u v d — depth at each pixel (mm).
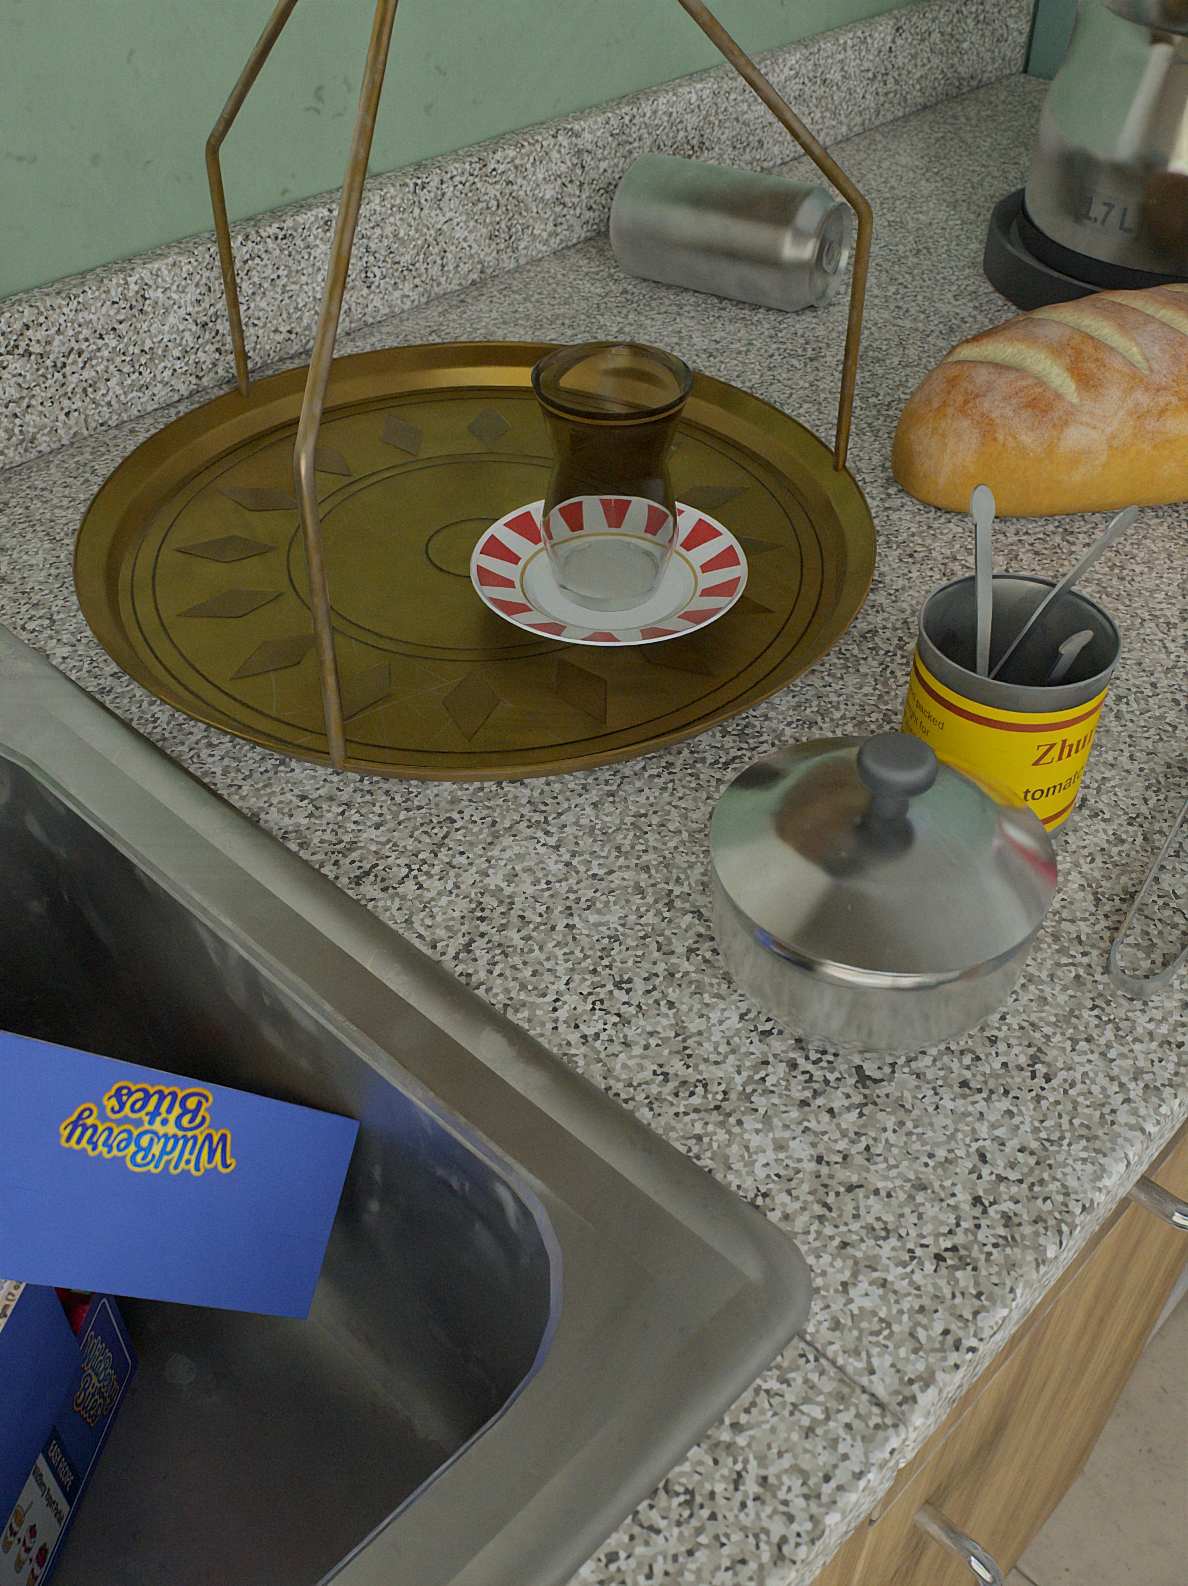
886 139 1048
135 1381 535
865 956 395
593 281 860
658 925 484
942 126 1071
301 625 601
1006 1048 449
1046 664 522
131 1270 411
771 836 419
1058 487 646
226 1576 486
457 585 624
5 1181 386
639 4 871
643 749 523
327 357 442
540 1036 450
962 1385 386
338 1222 514
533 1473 350
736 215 794
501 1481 348
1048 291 815
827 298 829
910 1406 366
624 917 487
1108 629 490
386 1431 523
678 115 910
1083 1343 731
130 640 593
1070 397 633
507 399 747
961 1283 390
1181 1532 1201
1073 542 659
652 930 483
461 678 577
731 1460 355
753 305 838
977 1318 383
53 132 655
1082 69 782
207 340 740
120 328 702
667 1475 352
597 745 548
